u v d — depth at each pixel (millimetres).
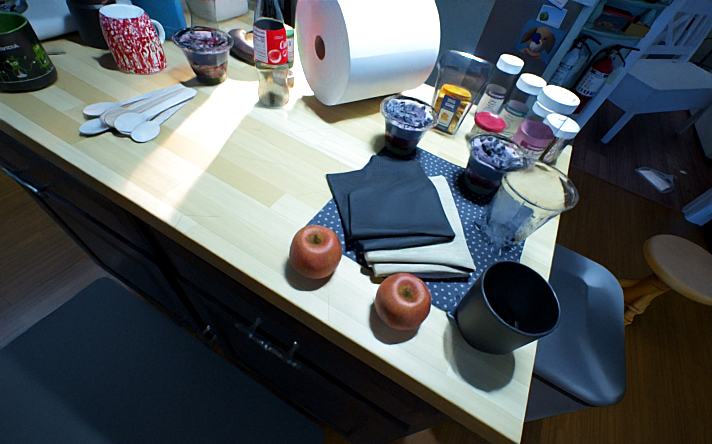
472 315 334
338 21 502
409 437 1087
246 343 737
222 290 525
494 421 325
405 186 489
